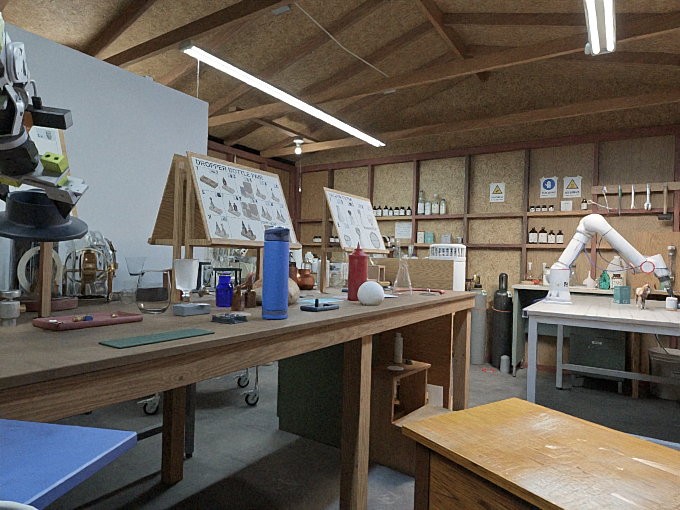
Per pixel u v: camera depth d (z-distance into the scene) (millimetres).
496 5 3263
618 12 2923
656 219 3840
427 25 3688
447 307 2059
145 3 2806
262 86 3106
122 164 1863
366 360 1442
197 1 2989
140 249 1942
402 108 5187
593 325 2195
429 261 2626
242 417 2782
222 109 4227
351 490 1424
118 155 1847
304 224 6010
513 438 1556
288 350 1078
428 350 2618
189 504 1800
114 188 1836
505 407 1888
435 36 3934
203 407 2942
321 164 5760
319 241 5766
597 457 1423
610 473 1316
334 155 5756
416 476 1631
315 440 2457
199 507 1781
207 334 909
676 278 3673
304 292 2063
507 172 4543
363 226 2232
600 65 3791
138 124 1920
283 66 3761
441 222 4927
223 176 1499
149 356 748
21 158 657
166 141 2040
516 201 4488
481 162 4693
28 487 282
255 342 979
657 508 1132
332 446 2394
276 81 4110
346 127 4040
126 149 1876
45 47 1604
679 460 1419
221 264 4881
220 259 4618
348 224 2109
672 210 3708
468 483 1433
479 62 2793
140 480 1978
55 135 1058
